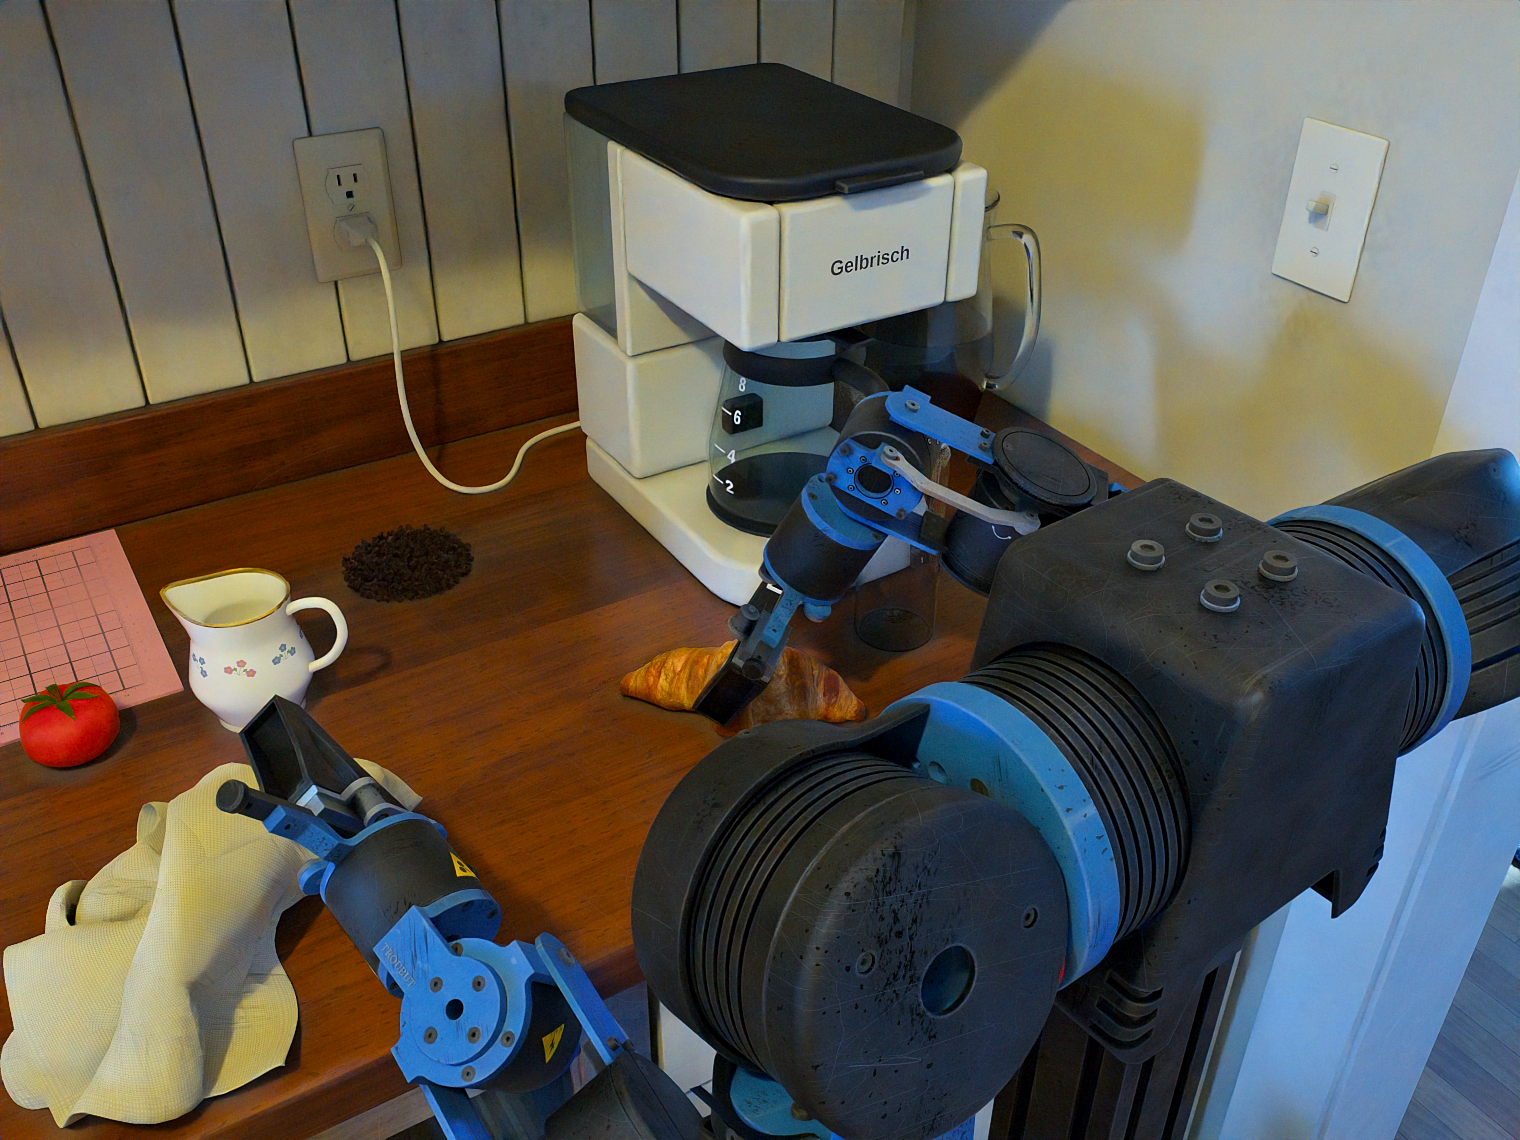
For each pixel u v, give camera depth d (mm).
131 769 857
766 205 832
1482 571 520
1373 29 908
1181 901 432
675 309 1019
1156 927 438
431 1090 547
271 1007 701
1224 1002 1285
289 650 870
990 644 478
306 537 1088
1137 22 1074
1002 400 1307
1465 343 902
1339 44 932
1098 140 1144
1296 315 1026
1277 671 407
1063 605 449
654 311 1010
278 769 634
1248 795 418
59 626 979
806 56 1241
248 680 856
